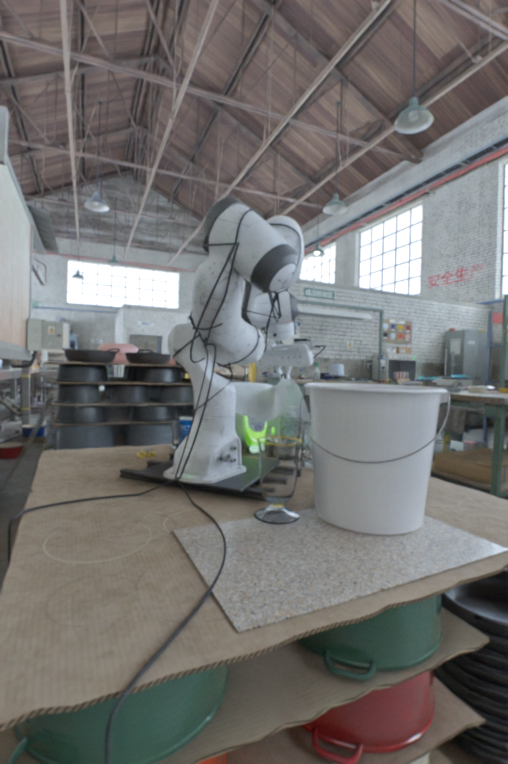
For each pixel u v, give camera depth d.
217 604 0.477
